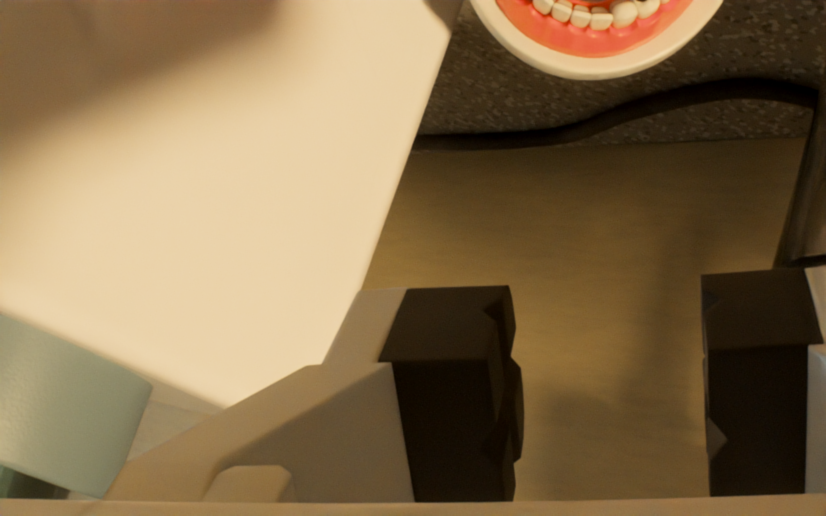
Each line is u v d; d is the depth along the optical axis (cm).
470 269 53.5
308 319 30.3
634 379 44.6
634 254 47.2
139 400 29.2
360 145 31.3
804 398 9.3
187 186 27.7
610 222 48.8
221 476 8.3
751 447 9.6
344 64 30.8
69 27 25.4
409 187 59.1
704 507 6.1
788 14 34.2
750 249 43.3
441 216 56.4
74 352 26.8
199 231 28.0
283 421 9.0
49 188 25.3
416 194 58.5
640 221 47.7
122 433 28.7
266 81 29.1
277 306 29.6
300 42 29.8
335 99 30.6
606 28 28.0
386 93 31.8
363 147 31.3
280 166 29.5
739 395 9.4
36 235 25.1
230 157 28.5
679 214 46.4
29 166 24.9
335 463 9.5
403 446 10.1
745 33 36.1
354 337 10.3
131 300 26.8
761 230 43.3
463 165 56.9
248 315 29.0
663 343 44.3
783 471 9.7
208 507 6.8
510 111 48.2
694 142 47.4
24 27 24.7
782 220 42.8
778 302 9.8
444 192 57.0
